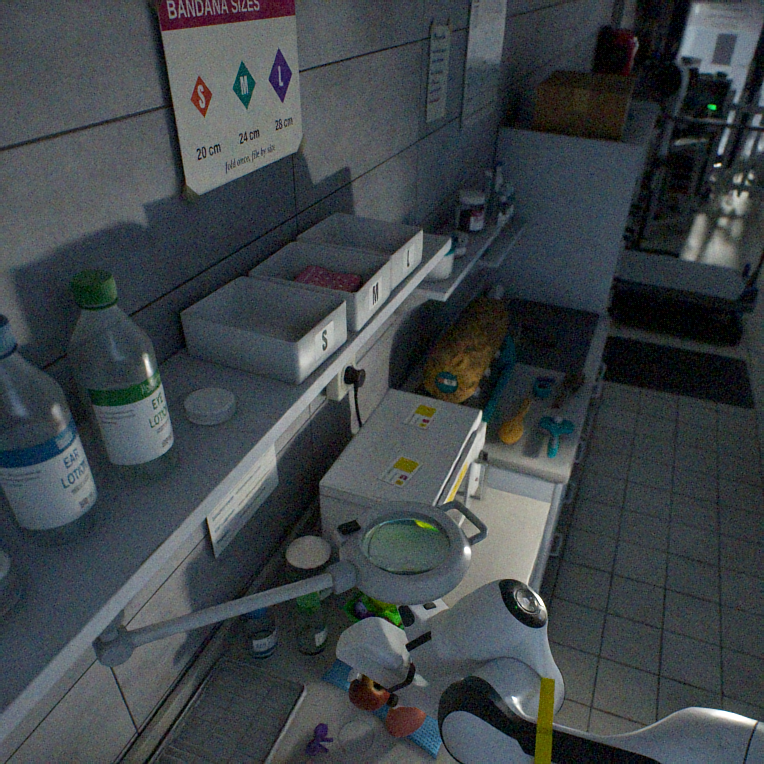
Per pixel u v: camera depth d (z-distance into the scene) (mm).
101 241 698
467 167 1978
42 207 620
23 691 470
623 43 4106
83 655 833
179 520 614
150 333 807
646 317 4280
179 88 740
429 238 1243
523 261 2442
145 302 785
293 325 926
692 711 673
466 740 695
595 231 2295
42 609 526
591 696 2141
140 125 711
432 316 2008
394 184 1452
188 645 1079
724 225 6109
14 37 555
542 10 2428
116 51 658
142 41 686
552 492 1732
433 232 1811
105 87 656
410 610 861
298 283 906
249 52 844
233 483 685
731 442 3328
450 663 812
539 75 2661
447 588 775
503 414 1885
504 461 1720
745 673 2243
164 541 592
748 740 622
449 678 831
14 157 581
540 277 2455
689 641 2336
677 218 5748
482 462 1371
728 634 2370
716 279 4249
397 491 1190
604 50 4078
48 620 518
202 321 804
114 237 714
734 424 3461
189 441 710
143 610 934
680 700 2147
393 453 1278
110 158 683
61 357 685
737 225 6130
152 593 945
